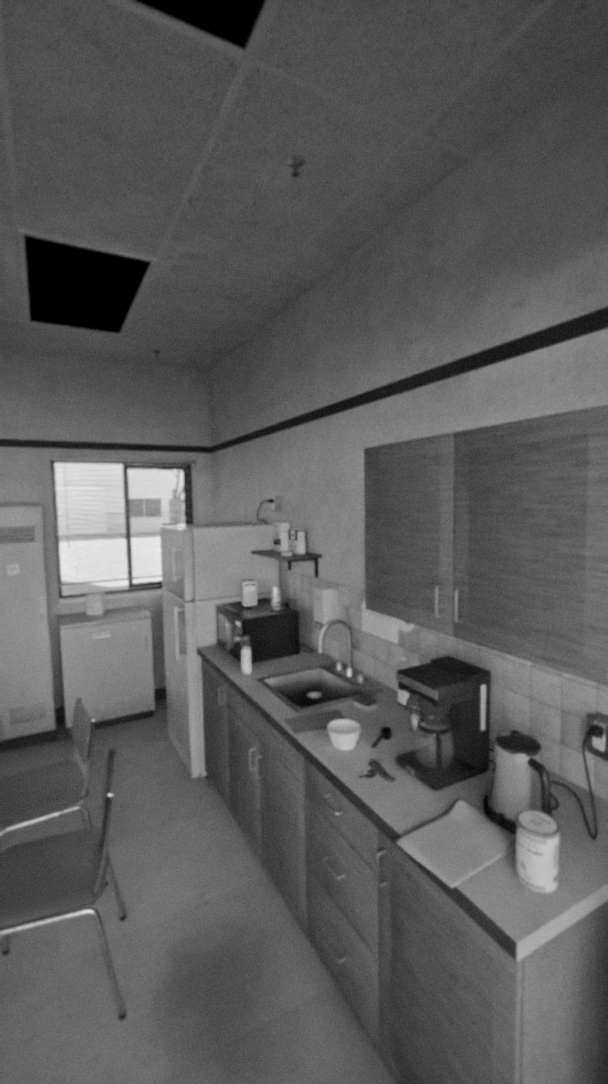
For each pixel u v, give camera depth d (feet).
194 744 10.182
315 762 5.612
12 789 7.629
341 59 4.434
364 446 7.944
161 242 7.483
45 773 8.062
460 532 4.793
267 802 7.145
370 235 7.399
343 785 5.084
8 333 11.291
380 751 5.712
